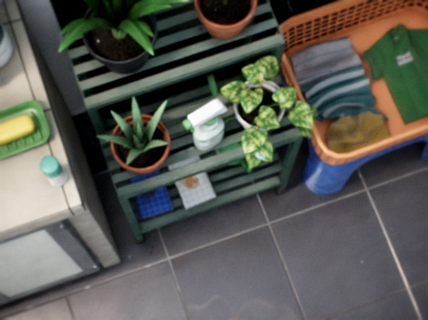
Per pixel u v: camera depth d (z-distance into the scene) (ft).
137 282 8.067
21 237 5.791
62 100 7.377
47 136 5.432
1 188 5.432
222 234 8.185
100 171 8.344
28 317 7.984
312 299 8.027
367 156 7.487
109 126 8.462
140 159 6.165
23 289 7.417
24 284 7.279
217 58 6.045
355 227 8.203
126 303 8.017
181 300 8.024
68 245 6.404
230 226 8.205
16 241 5.817
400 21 7.669
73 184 5.438
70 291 8.046
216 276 8.083
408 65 7.523
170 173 6.441
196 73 6.037
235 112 6.228
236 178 7.853
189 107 6.575
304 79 7.436
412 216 8.231
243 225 8.207
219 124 6.198
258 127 6.084
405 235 8.183
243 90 5.955
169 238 8.175
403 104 7.449
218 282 8.068
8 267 6.481
